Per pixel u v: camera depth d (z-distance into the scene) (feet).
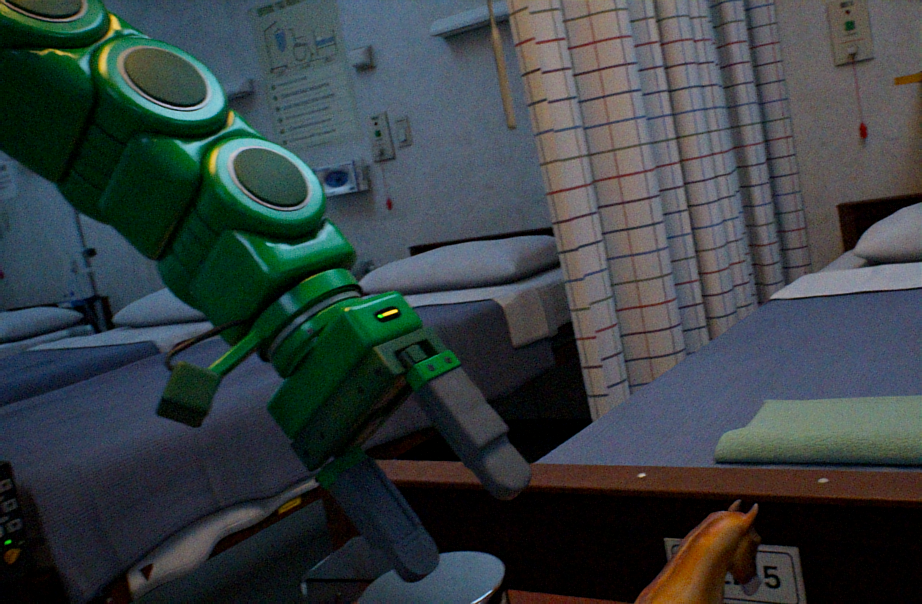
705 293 7.854
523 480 1.600
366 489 1.763
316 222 1.760
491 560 2.162
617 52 6.575
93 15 1.741
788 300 6.958
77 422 6.395
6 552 4.682
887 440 3.443
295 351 1.671
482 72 11.531
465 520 2.992
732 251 8.038
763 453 3.681
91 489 5.160
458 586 2.057
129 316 13.009
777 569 2.449
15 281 17.882
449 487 2.961
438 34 11.438
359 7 12.335
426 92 12.029
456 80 11.753
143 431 5.649
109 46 1.714
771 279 8.925
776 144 9.593
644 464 3.952
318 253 1.734
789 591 2.443
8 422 6.813
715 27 8.849
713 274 7.785
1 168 17.400
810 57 9.464
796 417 4.039
